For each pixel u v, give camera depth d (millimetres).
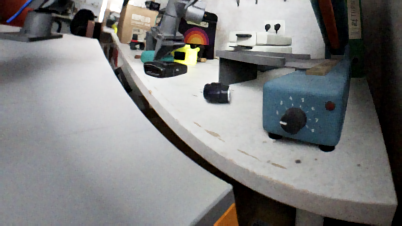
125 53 322
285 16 920
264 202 328
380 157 75
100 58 153
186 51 434
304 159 86
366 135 113
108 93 76
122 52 320
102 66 127
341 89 114
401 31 345
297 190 53
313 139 99
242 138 110
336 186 54
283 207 308
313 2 278
